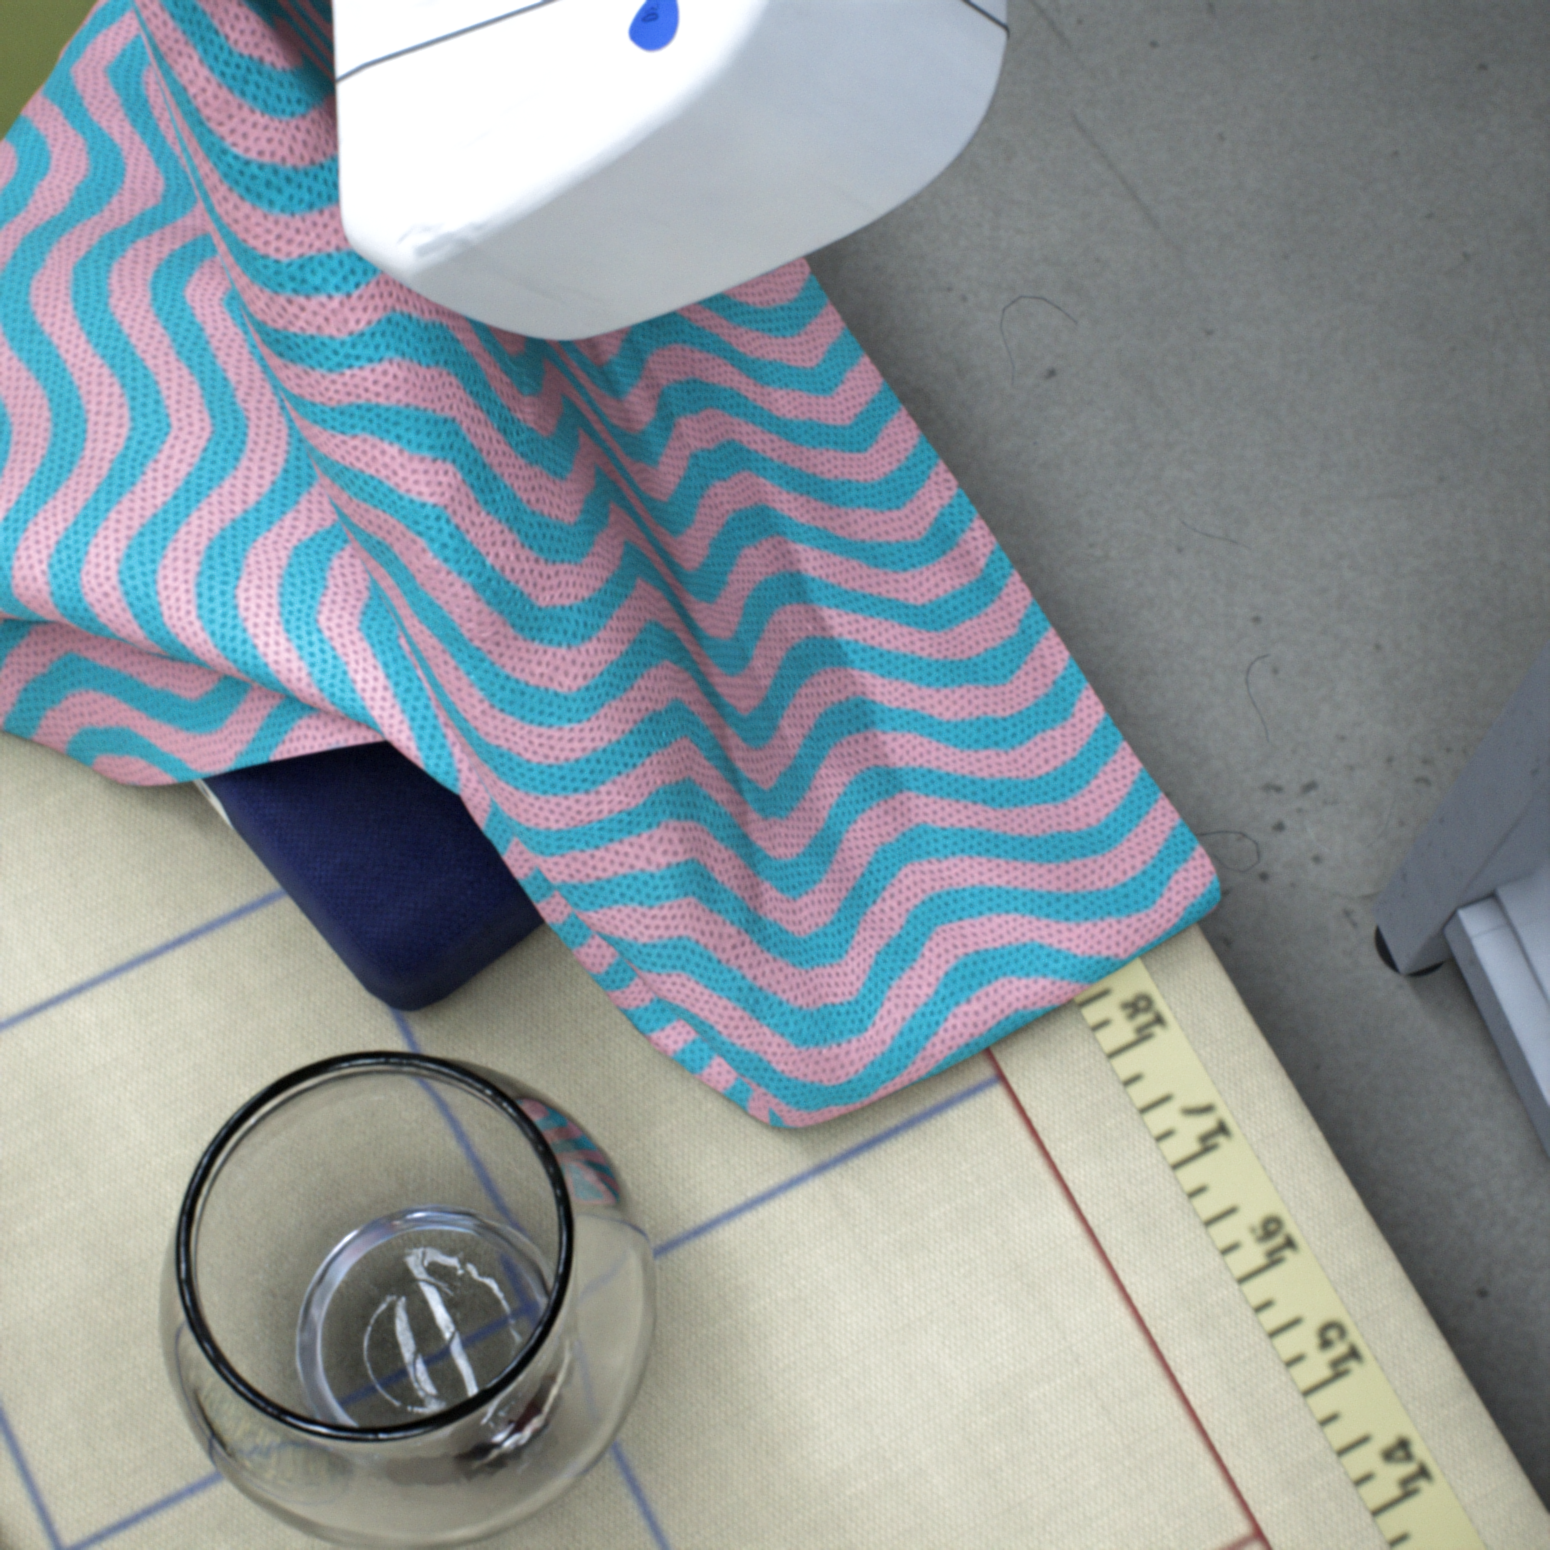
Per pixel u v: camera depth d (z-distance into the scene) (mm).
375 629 572
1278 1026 1537
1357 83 1722
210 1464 597
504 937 612
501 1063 624
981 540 669
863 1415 602
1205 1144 620
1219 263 1683
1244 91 1720
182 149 486
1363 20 1736
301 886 602
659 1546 593
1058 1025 629
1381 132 1712
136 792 643
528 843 564
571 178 355
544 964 632
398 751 604
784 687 625
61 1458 597
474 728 547
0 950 631
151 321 602
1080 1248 613
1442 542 1628
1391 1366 606
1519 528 1631
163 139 651
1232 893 1560
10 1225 612
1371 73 1725
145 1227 612
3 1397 600
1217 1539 594
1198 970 635
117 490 583
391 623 575
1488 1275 1496
